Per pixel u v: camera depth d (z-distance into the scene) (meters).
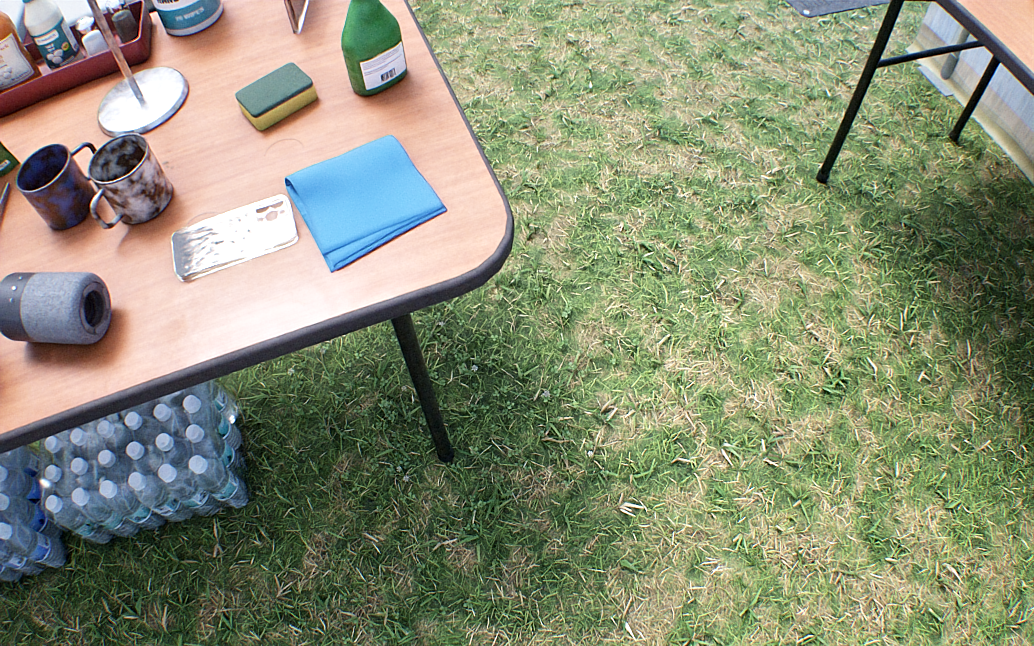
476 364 1.527
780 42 2.098
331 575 1.290
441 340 1.535
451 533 1.334
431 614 1.239
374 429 1.450
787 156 1.840
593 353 1.537
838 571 1.269
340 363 1.533
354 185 0.798
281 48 0.973
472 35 2.137
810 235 1.700
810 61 2.068
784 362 1.515
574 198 1.770
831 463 1.388
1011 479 1.344
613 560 1.300
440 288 0.747
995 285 1.614
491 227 0.785
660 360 1.524
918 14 2.243
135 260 0.773
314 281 0.751
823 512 1.334
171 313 0.733
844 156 1.847
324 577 1.288
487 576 1.289
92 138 0.892
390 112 0.889
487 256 0.764
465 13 2.203
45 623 1.207
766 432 1.429
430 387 1.130
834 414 1.446
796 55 2.062
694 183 1.792
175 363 0.700
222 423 1.340
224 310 0.734
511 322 1.581
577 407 1.455
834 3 2.245
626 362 1.523
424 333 1.570
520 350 1.544
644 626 1.233
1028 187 1.797
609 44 2.102
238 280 0.754
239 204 0.813
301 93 0.882
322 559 1.306
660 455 1.410
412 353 1.012
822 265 1.651
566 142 1.875
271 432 1.448
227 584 1.276
